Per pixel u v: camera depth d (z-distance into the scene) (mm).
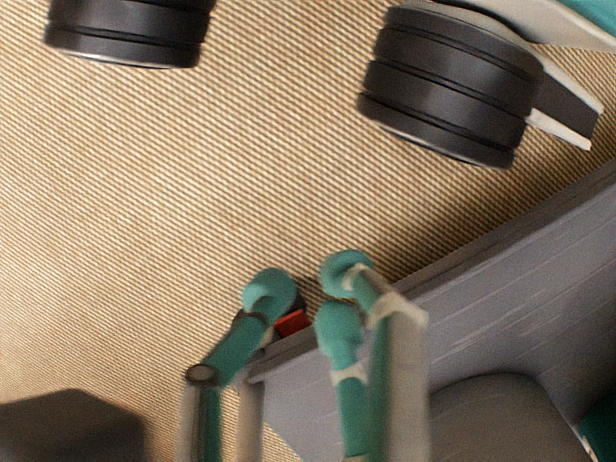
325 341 237
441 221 593
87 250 579
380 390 123
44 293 601
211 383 164
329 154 551
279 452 745
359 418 200
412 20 194
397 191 574
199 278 604
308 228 586
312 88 519
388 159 557
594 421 514
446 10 196
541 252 427
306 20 488
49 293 602
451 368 475
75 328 627
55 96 496
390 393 119
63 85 492
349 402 208
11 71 475
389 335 140
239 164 549
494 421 411
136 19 173
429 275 436
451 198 581
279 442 734
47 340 634
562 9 136
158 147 534
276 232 585
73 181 541
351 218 584
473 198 583
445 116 196
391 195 575
